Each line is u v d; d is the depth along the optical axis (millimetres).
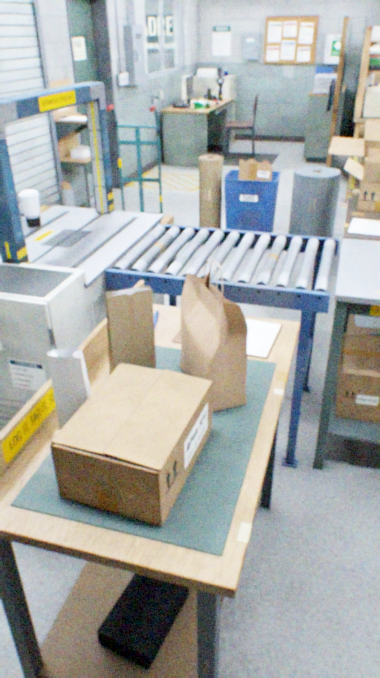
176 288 2132
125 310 1355
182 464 1126
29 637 1330
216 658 1134
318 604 1839
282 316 3678
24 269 2050
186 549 1021
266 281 2075
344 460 2447
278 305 2041
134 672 1405
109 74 6030
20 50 4300
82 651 1454
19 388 2038
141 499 1045
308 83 8791
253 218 4656
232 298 2083
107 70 6015
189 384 1226
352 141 3634
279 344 1680
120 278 2184
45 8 4673
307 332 2063
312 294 1980
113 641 1424
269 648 1712
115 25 5982
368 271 2130
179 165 7805
